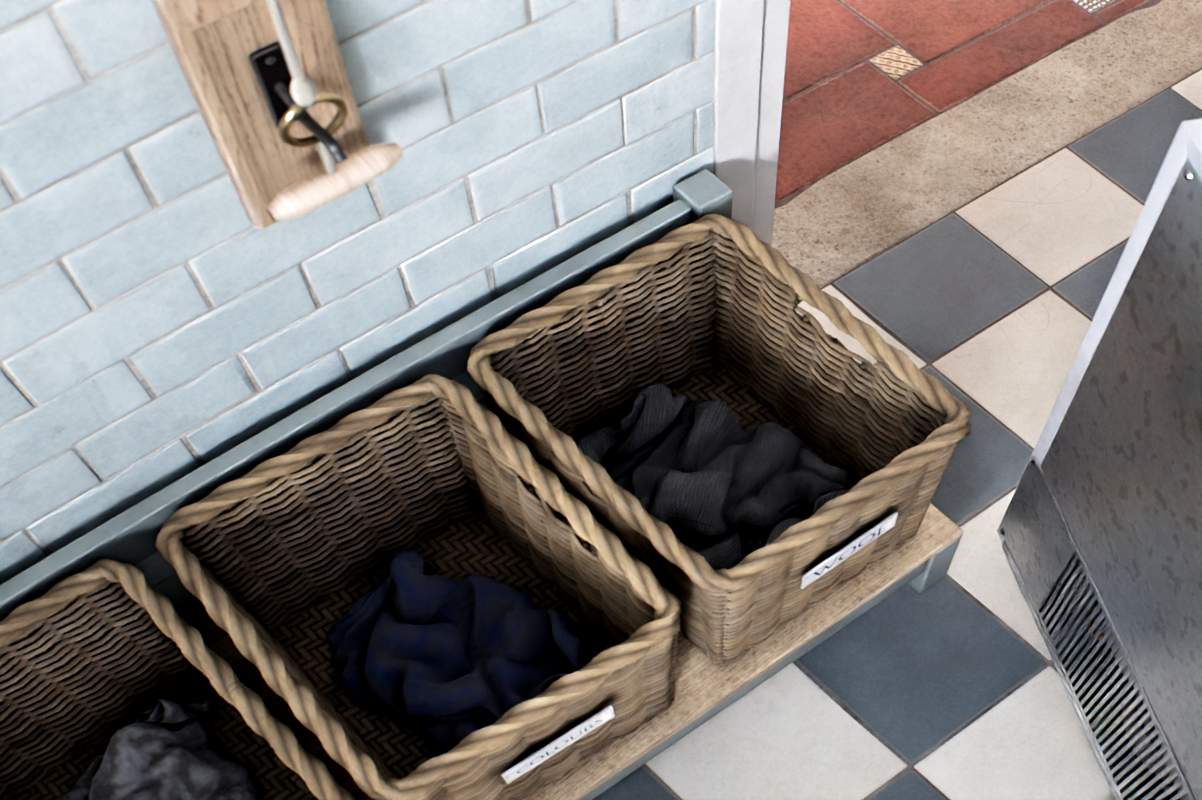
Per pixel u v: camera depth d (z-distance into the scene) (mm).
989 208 2112
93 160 987
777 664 1641
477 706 1442
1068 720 1765
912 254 2059
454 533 1619
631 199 1514
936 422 1485
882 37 2245
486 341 1416
